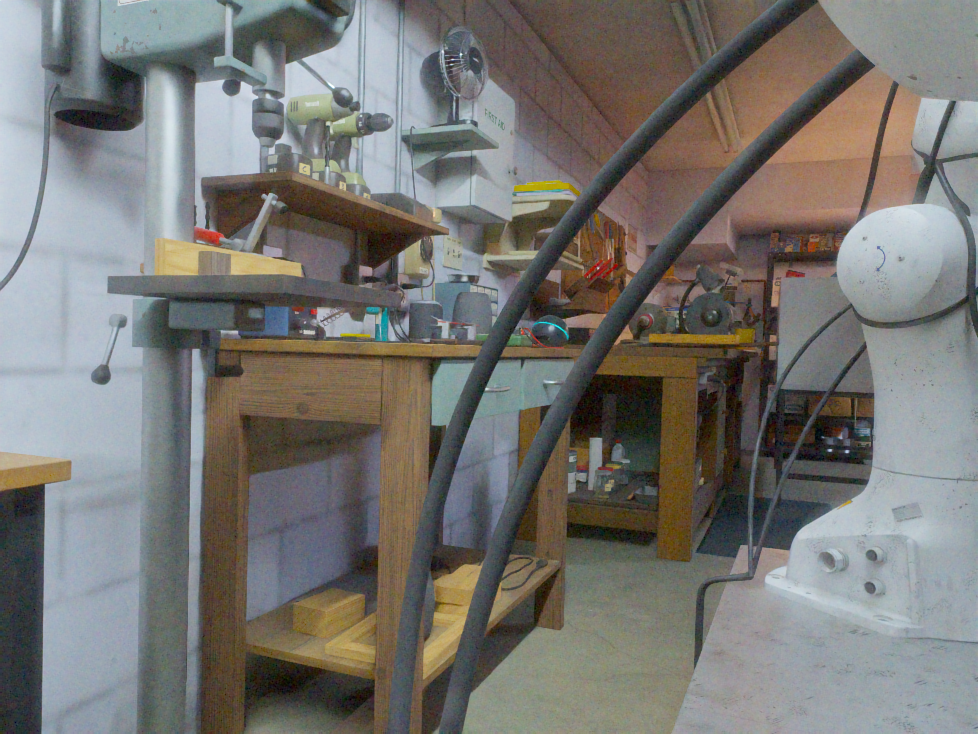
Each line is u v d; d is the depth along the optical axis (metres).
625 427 4.294
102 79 1.202
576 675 2.040
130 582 1.476
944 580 0.676
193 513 1.623
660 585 2.849
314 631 1.694
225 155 1.671
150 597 1.192
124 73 1.226
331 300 1.079
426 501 0.199
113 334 1.169
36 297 1.272
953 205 0.657
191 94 1.195
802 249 6.459
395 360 1.446
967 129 0.665
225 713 1.618
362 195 1.916
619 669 2.087
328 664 1.564
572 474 3.535
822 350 4.187
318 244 2.003
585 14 3.296
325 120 1.802
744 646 0.642
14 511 0.679
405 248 2.190
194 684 1.647
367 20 2.182
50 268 1.294
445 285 2.601
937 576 0.677
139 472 1.485
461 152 2.584
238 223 1.631
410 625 0.194
